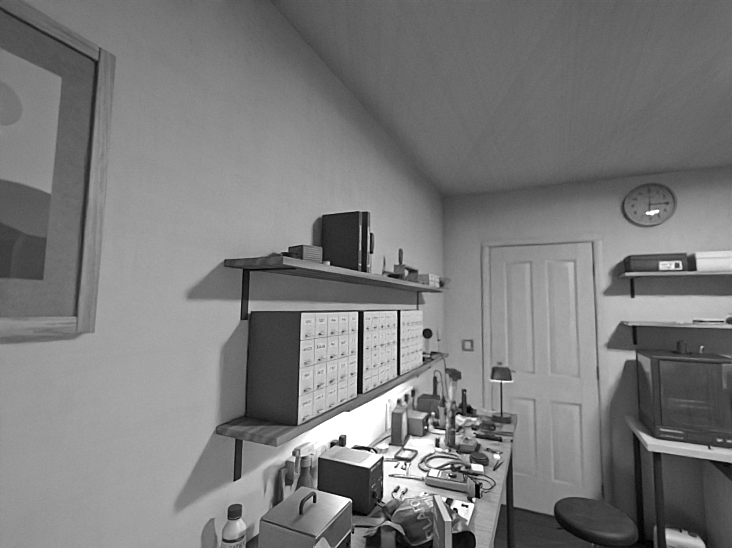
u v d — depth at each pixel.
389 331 1.511
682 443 2.012
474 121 1.891
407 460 1.542
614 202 2.683
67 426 0.635
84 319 0.640
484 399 2.927
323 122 1.430
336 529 0.896
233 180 0.997
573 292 2.754
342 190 1.556
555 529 2.522
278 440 0.847
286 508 0.924
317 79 1.398
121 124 0.731
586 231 2.742
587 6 1.161
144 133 0.774
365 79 1.552
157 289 0.791
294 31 1.271
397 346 1.633
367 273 1.309
